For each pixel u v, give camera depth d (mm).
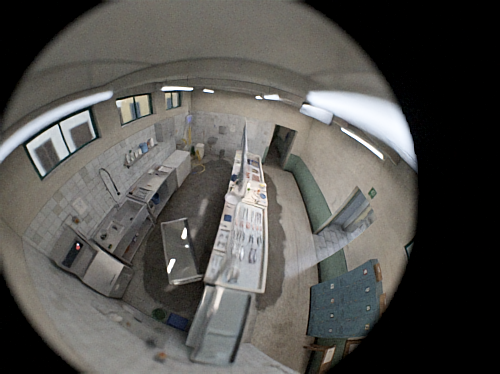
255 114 4185
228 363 489
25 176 465
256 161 4154
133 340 586
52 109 297
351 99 142
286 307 1608
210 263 1589
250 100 3857
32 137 467
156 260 2477
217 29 291
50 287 386
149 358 398
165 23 211
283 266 2337
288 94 1908
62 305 345
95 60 341
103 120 1522
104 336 398
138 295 1846
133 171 2740
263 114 4066
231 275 1532
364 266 637
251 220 2291
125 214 2598
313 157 3469
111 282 1463
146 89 2146
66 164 1110
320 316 965
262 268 1684
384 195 613
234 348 625
